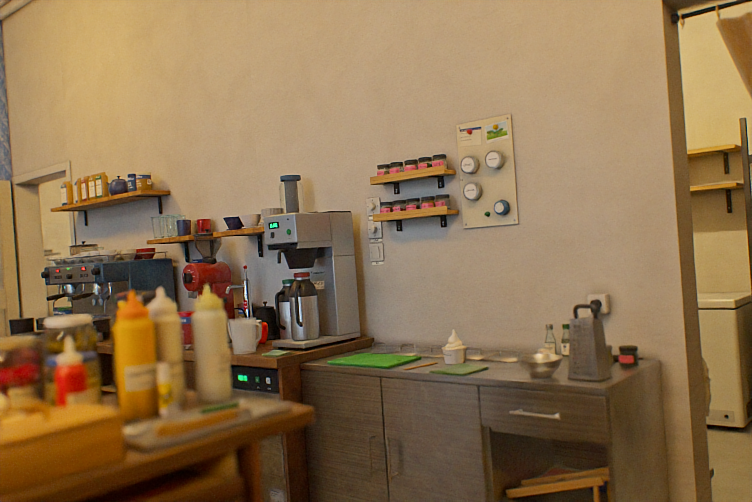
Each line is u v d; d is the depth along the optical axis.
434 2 2.958
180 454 1.212
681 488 2.380
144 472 1.158
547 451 2.632
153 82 4.380
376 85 3.188
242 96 3.816
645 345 2.439
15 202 5.774
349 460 2.721
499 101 2.774
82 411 1.179
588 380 2.120
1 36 5.811
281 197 3.645
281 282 3.674
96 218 4.929
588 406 2.066
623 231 2.472
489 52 2.794
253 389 2.954
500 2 2.752
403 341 3.151
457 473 2.387
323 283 3.167
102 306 4.246
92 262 4.055
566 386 2.109
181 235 3.906
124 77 4.602
